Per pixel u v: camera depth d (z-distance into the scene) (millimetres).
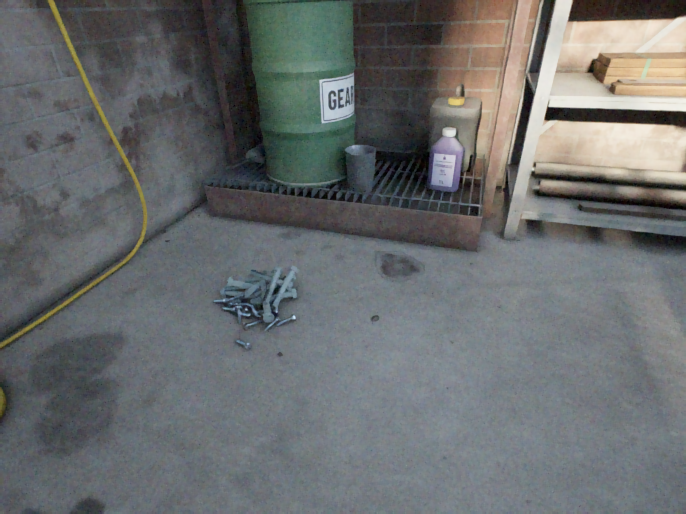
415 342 1009
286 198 1516
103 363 983
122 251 1409
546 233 1462
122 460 766
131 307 1170
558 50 1100
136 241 1464
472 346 991
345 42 1311
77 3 1129
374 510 674
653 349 962
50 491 720
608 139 1614
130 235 1433
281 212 1558
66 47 1118
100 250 1322
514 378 902
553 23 1073
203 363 972
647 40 1418
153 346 1028
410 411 837
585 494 685
